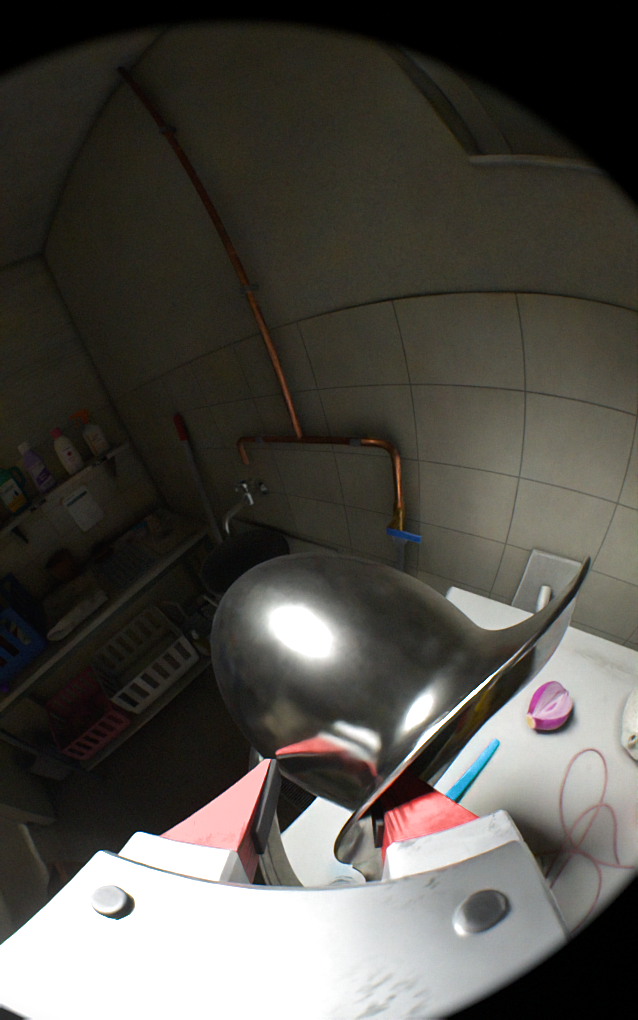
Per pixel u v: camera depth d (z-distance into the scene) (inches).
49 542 51.78
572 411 8.11
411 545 24.53
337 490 27.57
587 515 9.87
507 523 15.68
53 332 40.70
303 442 25.28
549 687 8.24
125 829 37.62
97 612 42.46
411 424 17.73
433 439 17.11
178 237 17.97
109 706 58.06
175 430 42.52
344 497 27.45
